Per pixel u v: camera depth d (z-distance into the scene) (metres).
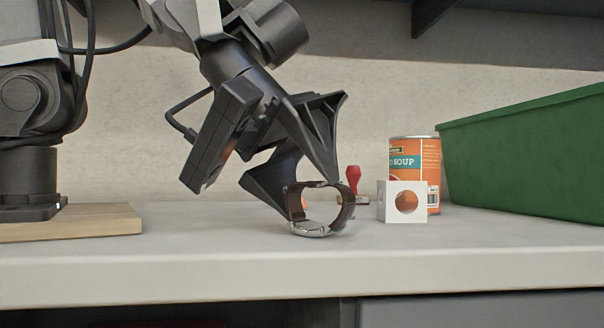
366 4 0.798
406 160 0.512
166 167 0.737
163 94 0.737
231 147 0.331
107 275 0.246
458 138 0.671
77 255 0.248
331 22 0.787
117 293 0.247
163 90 0.737
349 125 0.791
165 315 0.713
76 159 0.714
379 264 0.273
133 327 0.641
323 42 0.784
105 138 0.721
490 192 0.598
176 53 0.741
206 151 0.320
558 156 0.460
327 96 0.362
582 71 0.872
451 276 0.281
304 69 0.778
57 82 0.352
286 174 0.400
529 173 0.510
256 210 0.560
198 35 0.369
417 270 0.277
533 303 0.302
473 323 0.294
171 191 0.738
